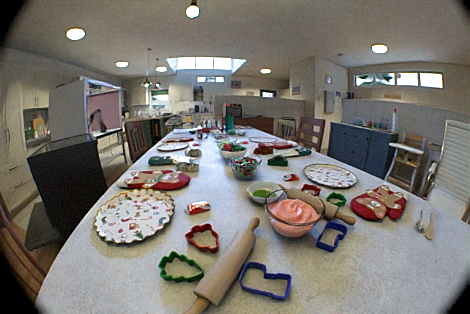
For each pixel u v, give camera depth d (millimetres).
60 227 395
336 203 320
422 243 113
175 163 627
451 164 382
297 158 739
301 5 1343
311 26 1856
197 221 296
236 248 193
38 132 902
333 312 87
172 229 261
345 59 2943
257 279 166
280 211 255
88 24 875
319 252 204
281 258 204
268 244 238
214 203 369
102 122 1764
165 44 2531
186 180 454
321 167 609
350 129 1995
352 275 137
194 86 5769
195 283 152
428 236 114
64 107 1038
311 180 492
